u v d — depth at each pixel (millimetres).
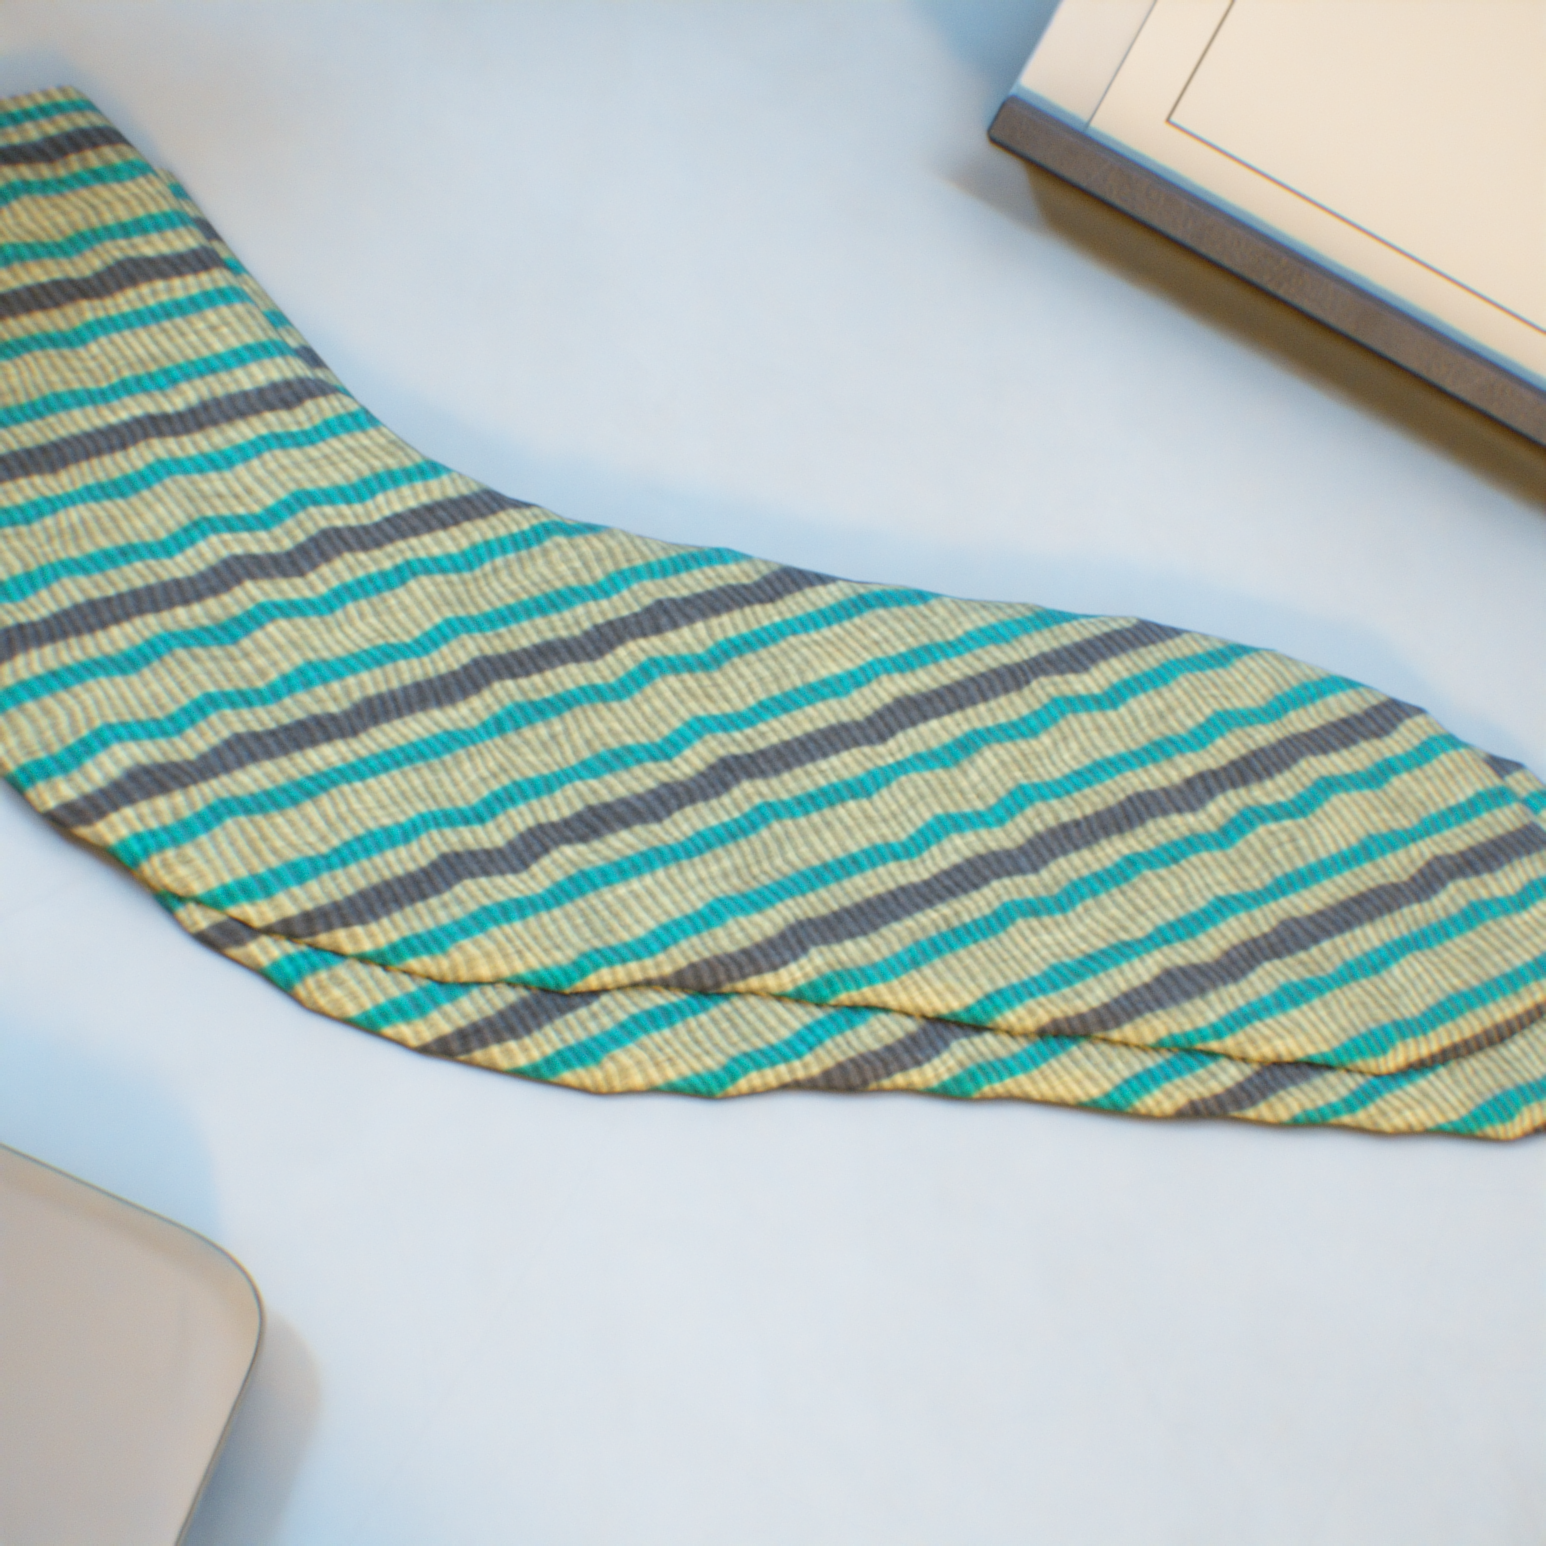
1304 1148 538
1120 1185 524
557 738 530
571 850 519
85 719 506
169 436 539
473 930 506
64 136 568
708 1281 493
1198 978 542
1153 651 578
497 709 529
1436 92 622
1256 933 551
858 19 652
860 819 539
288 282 572
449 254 587
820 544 576
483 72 613
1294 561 608
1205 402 623
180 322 552
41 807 499
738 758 538
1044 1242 514
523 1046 501
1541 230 625
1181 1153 530
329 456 547
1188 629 591
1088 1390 502
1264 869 558
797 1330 493
